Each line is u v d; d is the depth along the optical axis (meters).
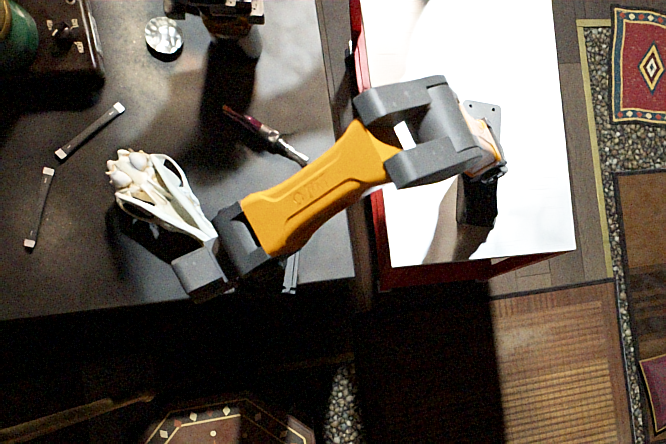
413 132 0.615
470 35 0.997
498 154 0.839
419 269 1.673
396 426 1.872
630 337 2.110
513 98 1.021
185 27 0.898
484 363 1.951
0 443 0.661
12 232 0.840
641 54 2.094
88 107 0.864
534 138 1.033
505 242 1.021
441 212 0.988
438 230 0.988
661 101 2.120
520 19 1.022
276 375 1.781
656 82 2.118
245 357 1.725
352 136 0.568
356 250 1.833
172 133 0.895
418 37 0.973
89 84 0.863
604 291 2.070
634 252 2.101
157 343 1.631
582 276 2.051
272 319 1.767
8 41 0.770
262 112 0.930
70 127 0.858
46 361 1.062
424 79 0.593
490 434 1.961
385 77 0.959
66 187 0.858
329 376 1.824
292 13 0.941
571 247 1.056
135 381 1.475
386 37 0.958
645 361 2.076
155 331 1.629
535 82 1.032
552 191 1.044
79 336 1.207
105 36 0.868
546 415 2.016
